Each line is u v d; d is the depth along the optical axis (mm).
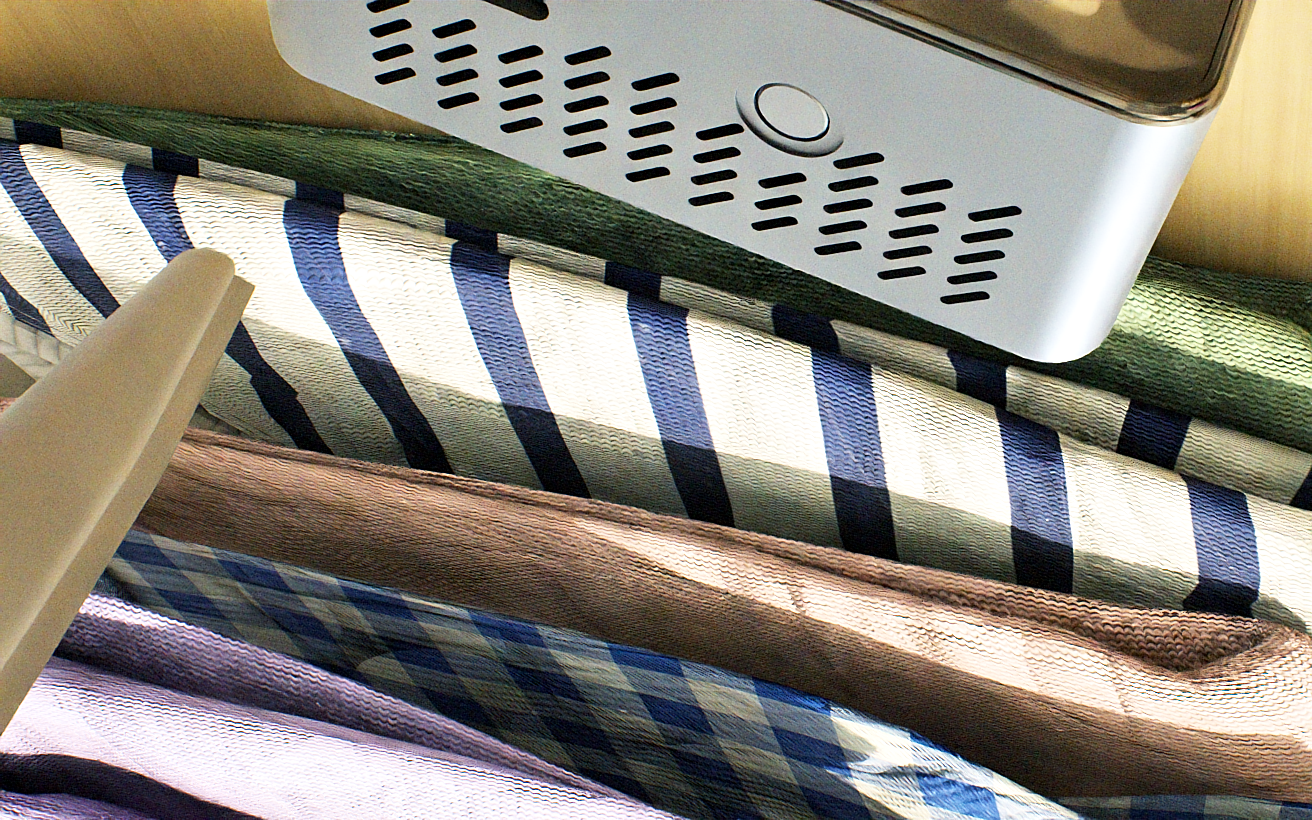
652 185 182
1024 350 185
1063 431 260
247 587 305
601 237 294
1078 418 258
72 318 331
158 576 314
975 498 261
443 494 289
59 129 290
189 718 256
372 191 305
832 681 293
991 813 261
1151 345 259
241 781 271
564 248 301
